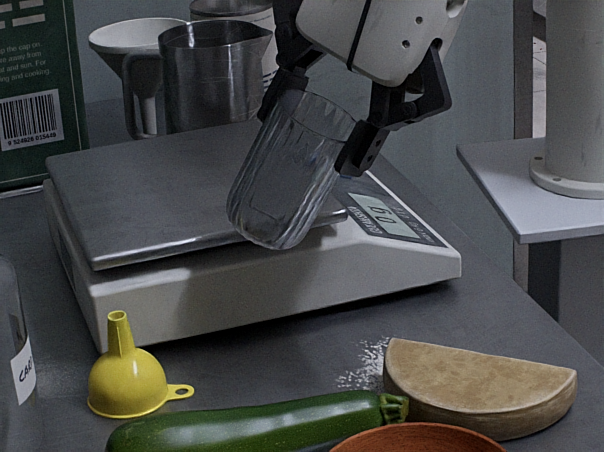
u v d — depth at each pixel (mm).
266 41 1201
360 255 988
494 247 1816
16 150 1251
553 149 1163
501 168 1216
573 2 1086
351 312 1007
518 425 823
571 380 844
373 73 847
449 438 757
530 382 842
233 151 1103
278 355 952
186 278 945
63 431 869
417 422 762
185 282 945
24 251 1144
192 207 996
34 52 1219
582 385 887
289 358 947
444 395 837
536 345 943
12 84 1223
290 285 977
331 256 980
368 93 1661
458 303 1010
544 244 1213
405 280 1011
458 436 754
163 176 1059
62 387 923
